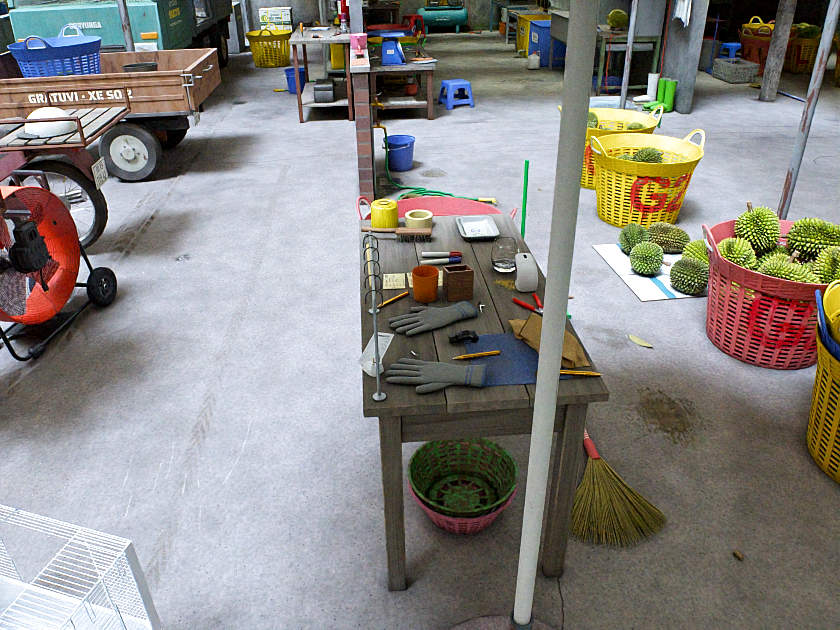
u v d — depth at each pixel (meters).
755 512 2.189
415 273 2.013
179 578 1.997
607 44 7.336
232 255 4.043
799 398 2.723
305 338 3.195
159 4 6.721
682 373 2.895
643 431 2.563
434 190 4.961
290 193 5.004
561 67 9.610
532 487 1.118
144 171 5.263
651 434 2.546
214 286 3.686
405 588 1.947
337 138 6.349
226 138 6.429
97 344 3.173
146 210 4.747
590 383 1.632
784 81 8.665
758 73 8.944
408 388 1.627
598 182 4.357
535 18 10.774
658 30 7.260
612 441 2.516
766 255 3.089
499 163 5.580
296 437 2.564
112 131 5.081
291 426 2.622
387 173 4.937
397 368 1.684
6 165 3.647
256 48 9.801
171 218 4.600
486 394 1.599
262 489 2.323
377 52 7.480
